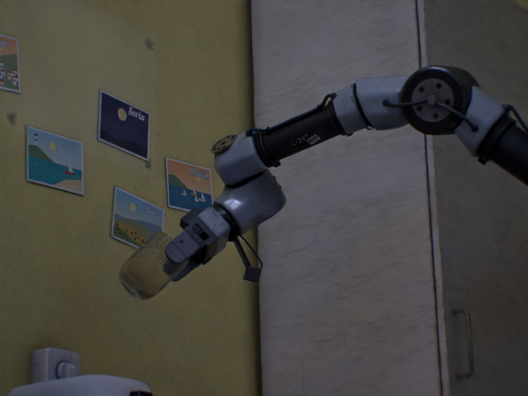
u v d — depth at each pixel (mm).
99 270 2749
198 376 2922
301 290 3052
